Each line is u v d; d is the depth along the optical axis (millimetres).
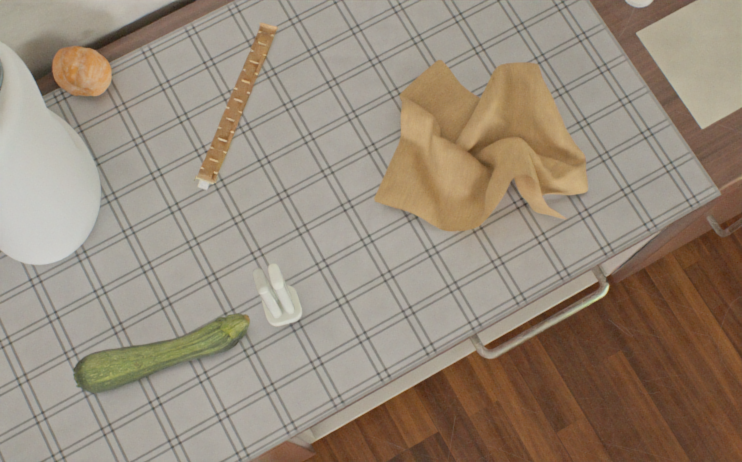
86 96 1000
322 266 953
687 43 1012
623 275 1712
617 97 997
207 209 968
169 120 992
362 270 951
